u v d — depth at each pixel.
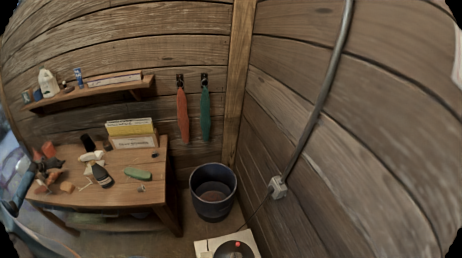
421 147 0.157
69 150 0.790
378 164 0.263
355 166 0.330
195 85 0.949
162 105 0.960
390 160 0.232
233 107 1.118
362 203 0.297
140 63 0.754
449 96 0.083
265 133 0.834
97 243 0.887
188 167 1.405
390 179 0.227
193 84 0.941
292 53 0.534
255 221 1.089
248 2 0.697
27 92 0.398
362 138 0.308
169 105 0.977
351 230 0.316
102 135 0.925
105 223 0.909
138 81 0.703
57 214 0.897
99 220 0.867
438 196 0.097
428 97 0.135
